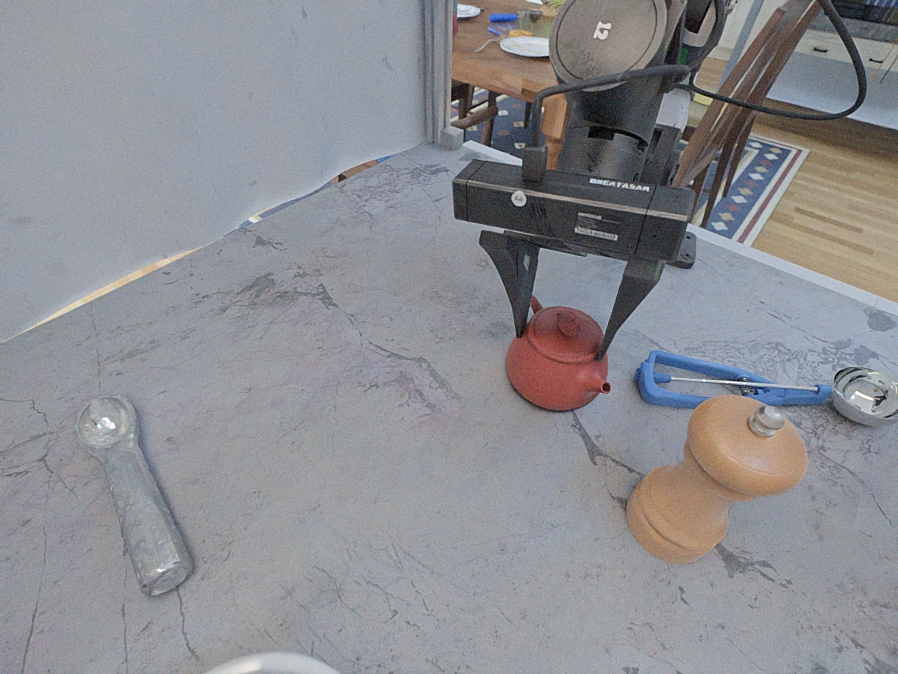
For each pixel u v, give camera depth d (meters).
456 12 1.670
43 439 0.371
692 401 0.391
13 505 0.334
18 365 0.423
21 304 0.441
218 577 0.305
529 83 1.349
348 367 0.431
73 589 0.297
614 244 0.232
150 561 0.283
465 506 0.342
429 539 0.325
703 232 0.609
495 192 0.244
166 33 0.432
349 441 0.377
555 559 0.318
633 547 0.325
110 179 0.456
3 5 0.347
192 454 0.365
